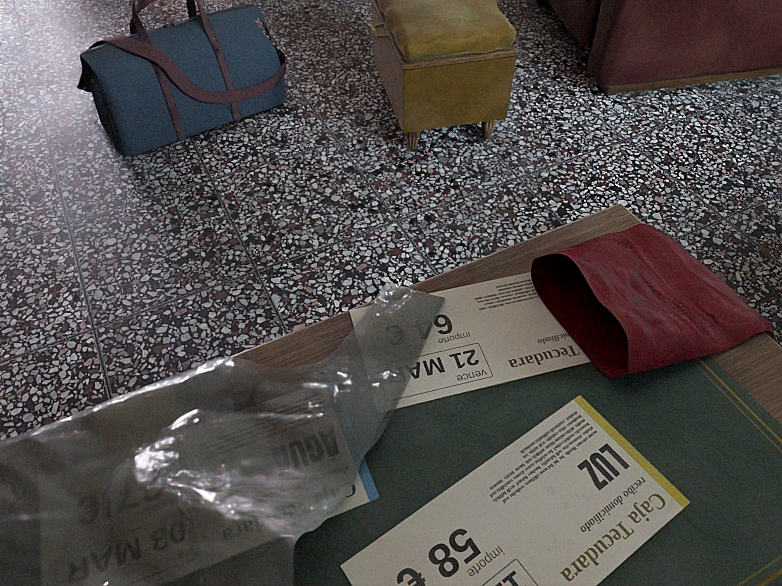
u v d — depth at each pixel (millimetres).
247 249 1608
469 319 502
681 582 373
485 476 416
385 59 1845
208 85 1831
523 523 395
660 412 447
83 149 1884
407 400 454
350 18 2415
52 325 1450
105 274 1553
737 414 446
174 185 1774
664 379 465
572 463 421
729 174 1796
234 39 1827
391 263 1574
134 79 1728
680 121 1966
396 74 1730
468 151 1871
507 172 1806
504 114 1821
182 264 1575
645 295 482
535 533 391
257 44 1860
